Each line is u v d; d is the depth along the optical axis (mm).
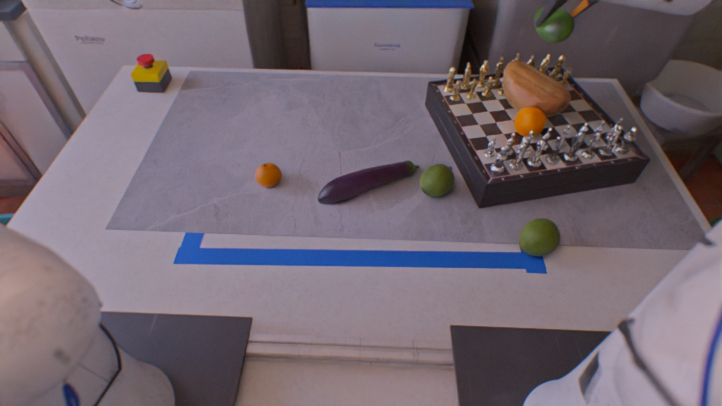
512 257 777
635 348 270
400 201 863
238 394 619
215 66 1321
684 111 1499
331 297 722
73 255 774
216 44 1268
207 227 816
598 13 1311
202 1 1175
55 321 274
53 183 891
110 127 1012
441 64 1404
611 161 849
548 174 819
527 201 865
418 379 634
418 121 1031
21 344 259
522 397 584
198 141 979
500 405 577
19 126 1609
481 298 723
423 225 823
